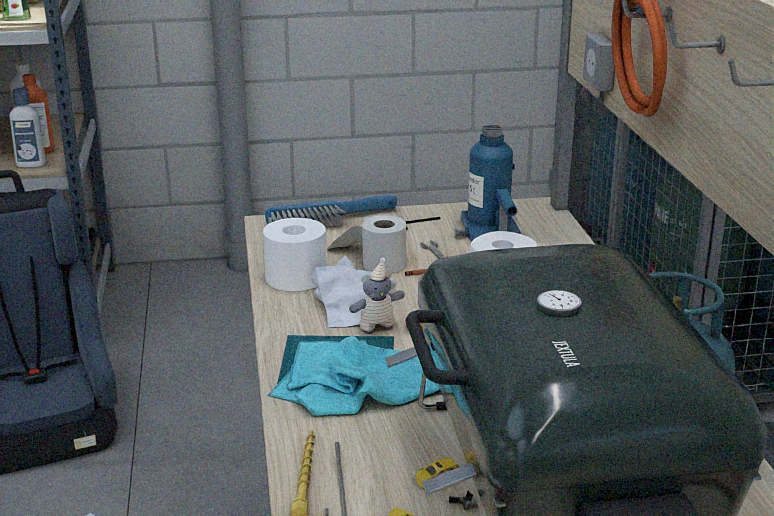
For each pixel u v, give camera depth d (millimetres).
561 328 1278
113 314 3710
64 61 3113
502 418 1152
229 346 3512
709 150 1563
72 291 3078
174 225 4035
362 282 1799
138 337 3566
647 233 3625
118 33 3714
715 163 1546
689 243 3305
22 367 3076
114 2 3669
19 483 2862
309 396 1620
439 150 4077
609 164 3871
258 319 1875
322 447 1533
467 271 1428
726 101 1499
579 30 2092
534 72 4007
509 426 1141
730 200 1508
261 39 3799
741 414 1163
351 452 1522
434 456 1514
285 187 4041
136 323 3652
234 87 3729
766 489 1445
